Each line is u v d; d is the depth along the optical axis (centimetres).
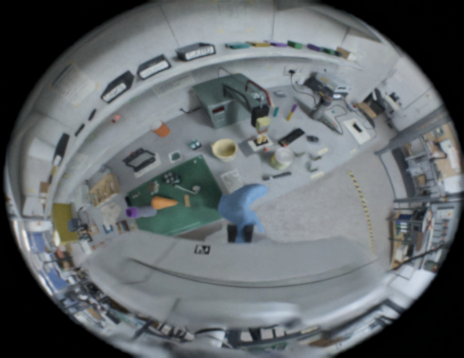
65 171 37.8
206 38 20.0
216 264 6.2
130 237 7.4
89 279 57.2
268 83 59.0
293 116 57.7
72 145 20.6
